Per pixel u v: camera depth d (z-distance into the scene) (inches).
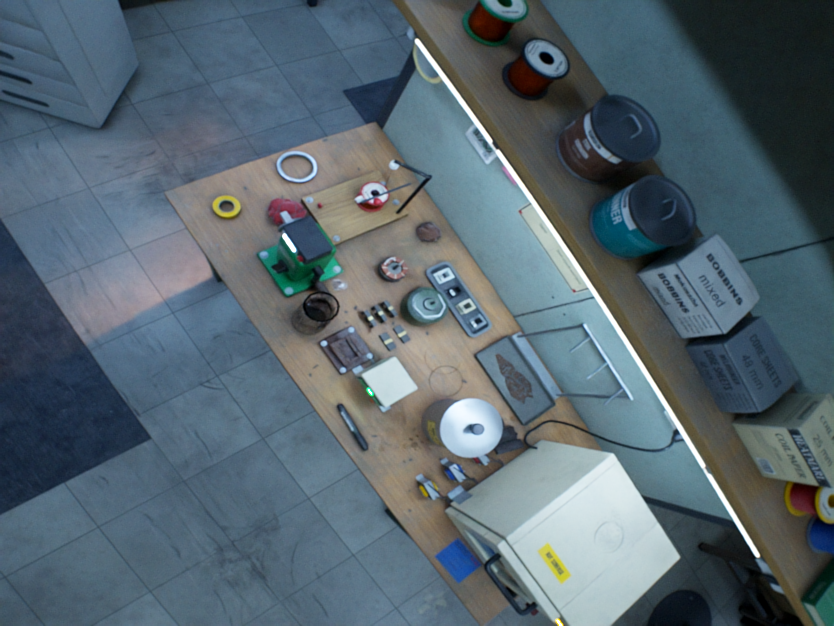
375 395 39.22
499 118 22.43
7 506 57.09
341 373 41.00
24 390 60.05
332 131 81.25
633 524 35.91
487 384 45.72
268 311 40.27
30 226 63.62
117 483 61.90
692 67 21.02
